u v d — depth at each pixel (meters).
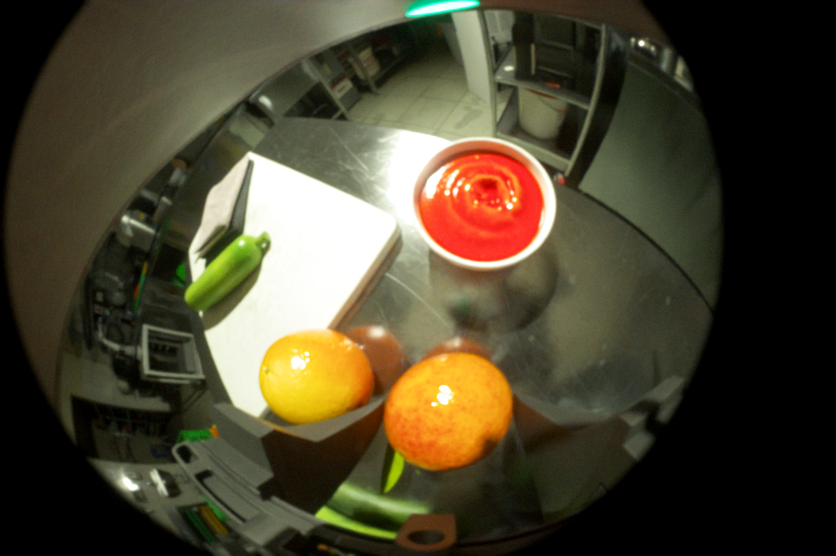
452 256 0.107
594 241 0.090
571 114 0.637
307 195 0.232
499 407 0.051
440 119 1.343
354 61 1.566
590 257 0.088
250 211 0.289
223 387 0.194
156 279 1.112
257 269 0.223
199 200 1.209
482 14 0.344
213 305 0.247
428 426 0.053
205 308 0.228
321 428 0.052
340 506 0.067
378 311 0.155
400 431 0.059
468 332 0.118
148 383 1.111
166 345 1.407
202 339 0.258
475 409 0.052
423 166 0.141
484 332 0.113
